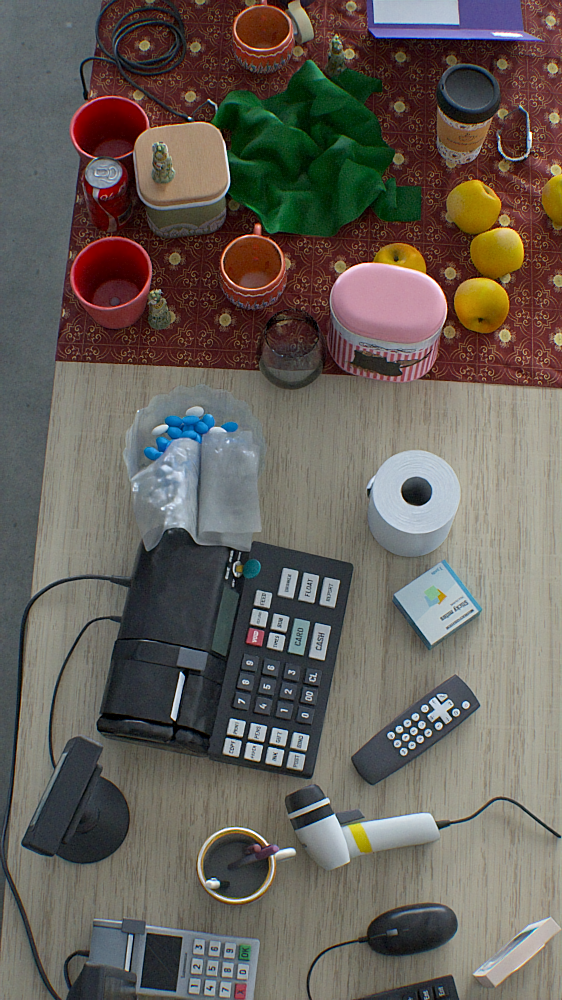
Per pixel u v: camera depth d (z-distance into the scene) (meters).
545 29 2.299
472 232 2.155
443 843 1.939
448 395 2.118
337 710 1.991
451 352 2.136
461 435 2.101
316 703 1.967
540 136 2.240
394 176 2.219
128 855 1.936
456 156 2.203
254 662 1.965
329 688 1.977
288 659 1.978
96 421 2.108
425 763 1.970
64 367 2.132
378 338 2.000
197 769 1.969
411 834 1.909
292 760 1.938
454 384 2.123
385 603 2.032
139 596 1.965
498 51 2.285
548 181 2.162
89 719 1.988
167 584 1.949
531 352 2.136
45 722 1.987
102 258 2.114
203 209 2.118
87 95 2.388
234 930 1.908
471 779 1.963
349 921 1.910
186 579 1.951
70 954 1.891
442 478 1.975
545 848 1.936
